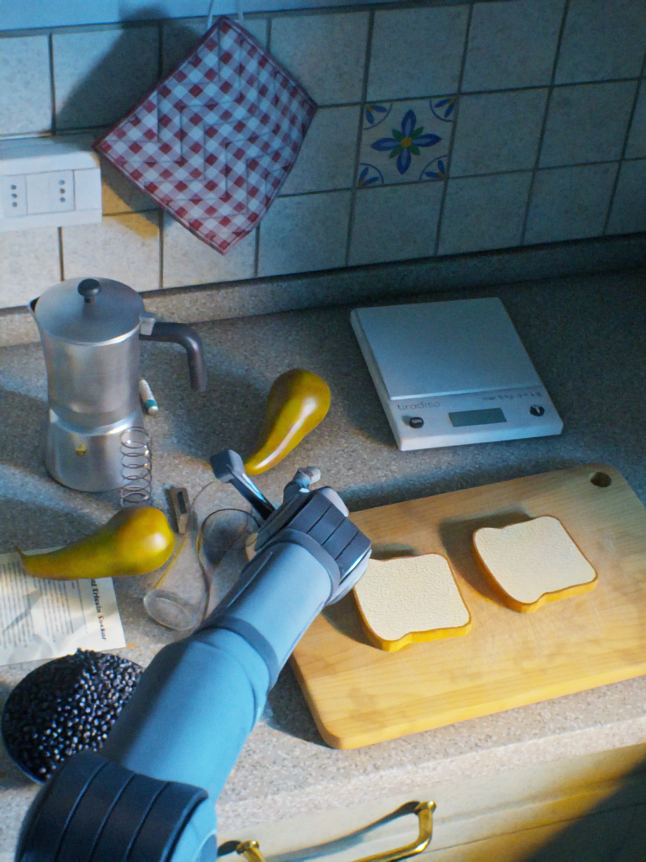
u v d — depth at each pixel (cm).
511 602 132.8
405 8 145.5
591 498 144.5
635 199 170.3
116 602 132.8
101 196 149.5
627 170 167.1
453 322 162.1
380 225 162.1
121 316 132.9
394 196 160.1
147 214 152.5
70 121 143.0
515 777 135.7
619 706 128.5
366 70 149.2
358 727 122.7
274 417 146.5
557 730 126.2
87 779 75.0
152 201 151.6
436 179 160.7
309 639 129.1
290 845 132.2
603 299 171.2
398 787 123.9
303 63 146.2
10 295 154.1
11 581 133.7
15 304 155.1
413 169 158.5
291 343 161.3
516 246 170.2
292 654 127.9
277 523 101.0
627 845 148.8
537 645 130.5
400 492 145.8
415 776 123.6
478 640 130.4
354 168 156.6
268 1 141.7
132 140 140.2
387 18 145.5
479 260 168.4
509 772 134.8
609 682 129.9
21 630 129.7
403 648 129.1
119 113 143.9
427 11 146.3
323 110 150.4
